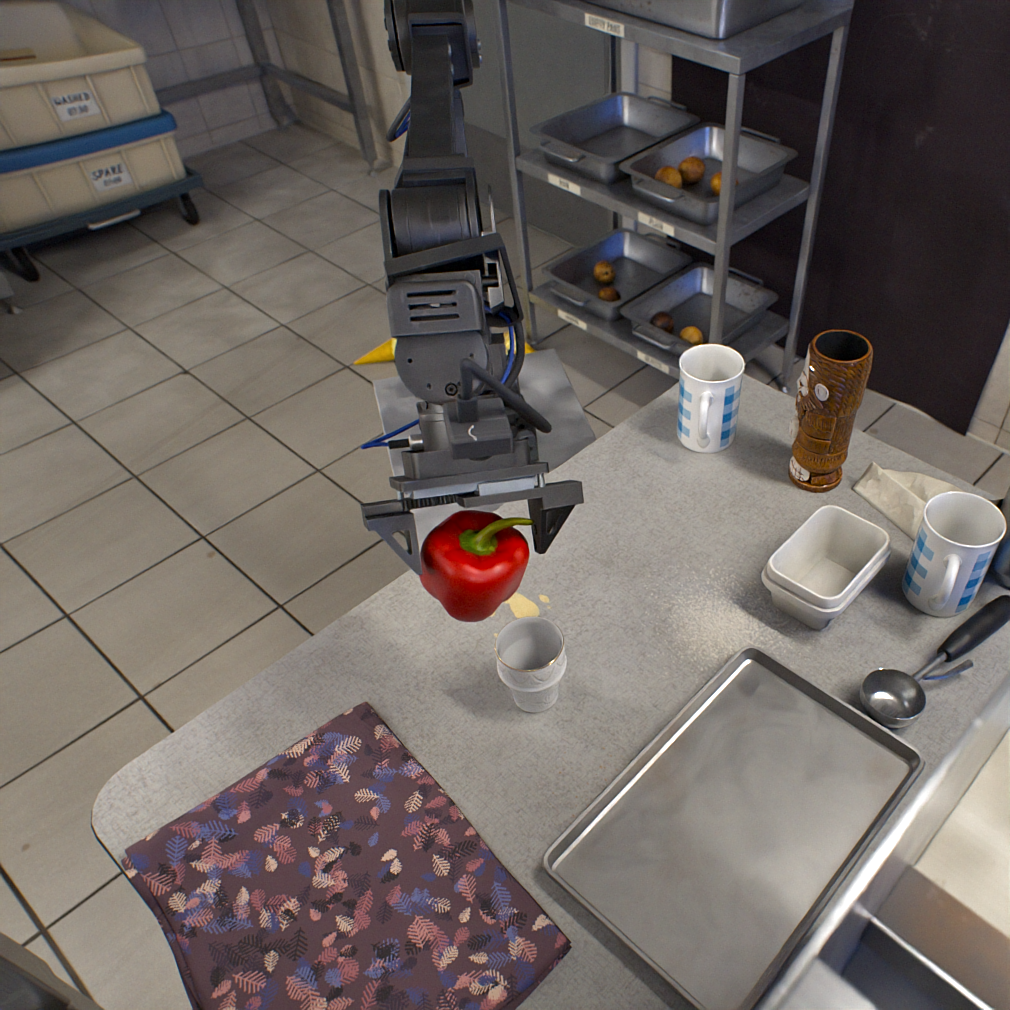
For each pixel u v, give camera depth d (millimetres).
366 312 2635
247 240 2917
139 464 2175
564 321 2609
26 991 648
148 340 2530
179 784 790
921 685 861
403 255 606
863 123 1988
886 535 907
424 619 915
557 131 2086
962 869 405
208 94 3291
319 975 676
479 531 678
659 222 1892
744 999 668
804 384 955
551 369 1434
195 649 1797
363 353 2494
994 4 1697
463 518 676
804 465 1023
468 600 652
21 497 2095
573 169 2027
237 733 824
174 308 2643
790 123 2109
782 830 757
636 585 947
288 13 3237
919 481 1018
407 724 830
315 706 844
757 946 693
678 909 712
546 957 683
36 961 681
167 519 2047
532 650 842
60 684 1741
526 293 2347
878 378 2332
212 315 2619
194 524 2037
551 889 725
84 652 1793
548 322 2605
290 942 693
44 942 1420
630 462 1082
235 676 1753
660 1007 666
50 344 2511
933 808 320
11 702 1715
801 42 1666
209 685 1738
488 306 663
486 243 595
